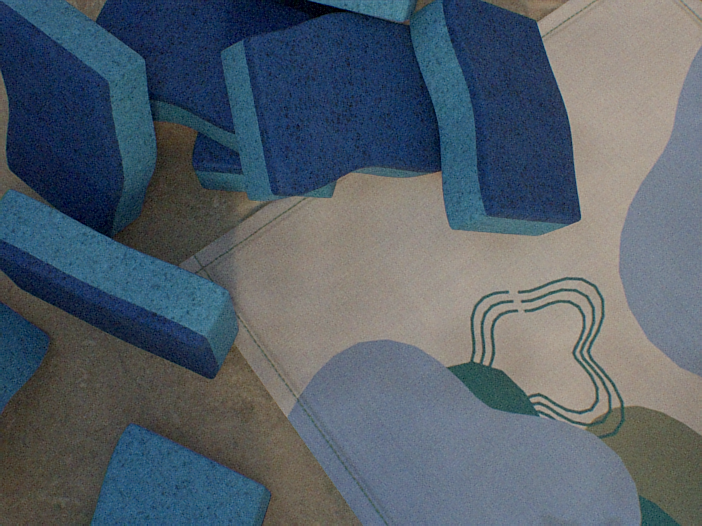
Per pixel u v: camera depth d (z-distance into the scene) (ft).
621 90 1.506
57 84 1.224
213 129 1.350
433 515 1.284
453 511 1.285
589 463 1.301
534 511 1.281
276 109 1.213
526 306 1.384
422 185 1.460
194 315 1.170
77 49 1.203
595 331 1.367
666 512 1.274
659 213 1.428
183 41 1.375
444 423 1.328
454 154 1.289
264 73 1.206
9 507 1.320
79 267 1.201
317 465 1.324
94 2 1.618
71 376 1.384
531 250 1.415
